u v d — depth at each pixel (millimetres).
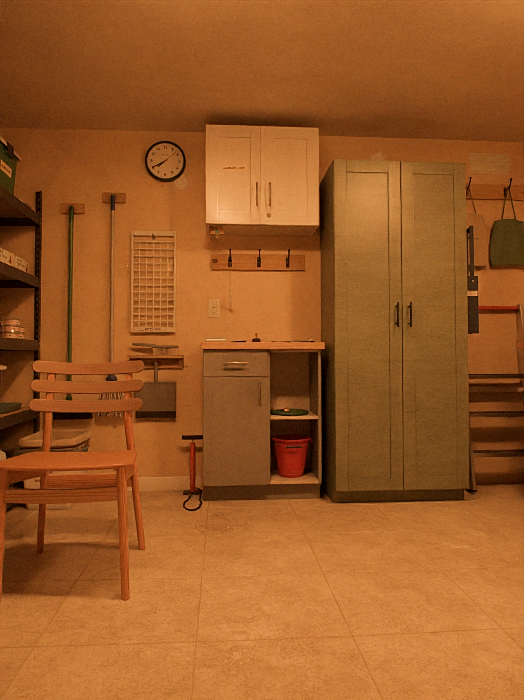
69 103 2955
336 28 2281
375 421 2953
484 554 2196
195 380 3307
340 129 3312
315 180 3109
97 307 3277
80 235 3281
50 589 1870
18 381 3231
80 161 3293
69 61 2530
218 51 2455
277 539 2393
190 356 3309
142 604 1760
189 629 1598
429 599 1791
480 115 3109
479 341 3444
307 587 1891
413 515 2746
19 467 1751
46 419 2162
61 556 2183
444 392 2985
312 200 3105
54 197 3276
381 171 2986
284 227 3149
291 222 3093
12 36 2323
